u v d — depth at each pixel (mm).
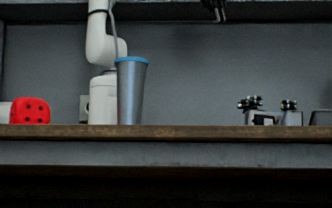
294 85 2725
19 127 2003
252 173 2448
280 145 1975
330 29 2755
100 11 2455
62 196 2643
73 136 1987
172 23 2816
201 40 2792
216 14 2370
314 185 2571
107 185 2636
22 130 2001
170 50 2795
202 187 2605
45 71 2823
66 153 2023
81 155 2018
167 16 2762
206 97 2746
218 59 2771
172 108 2749
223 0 2414
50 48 2839
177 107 2748
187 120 2735
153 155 2000
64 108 2786
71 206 2709
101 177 2611
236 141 1986
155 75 2780
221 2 2397
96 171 2496
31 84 2817
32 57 2839
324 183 2569
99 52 2418
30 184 2662
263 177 2517
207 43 2787
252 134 1942
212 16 2370
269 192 2580
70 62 2821
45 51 2839
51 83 2811
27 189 2660
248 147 1982
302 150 1967
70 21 2854
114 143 2017
